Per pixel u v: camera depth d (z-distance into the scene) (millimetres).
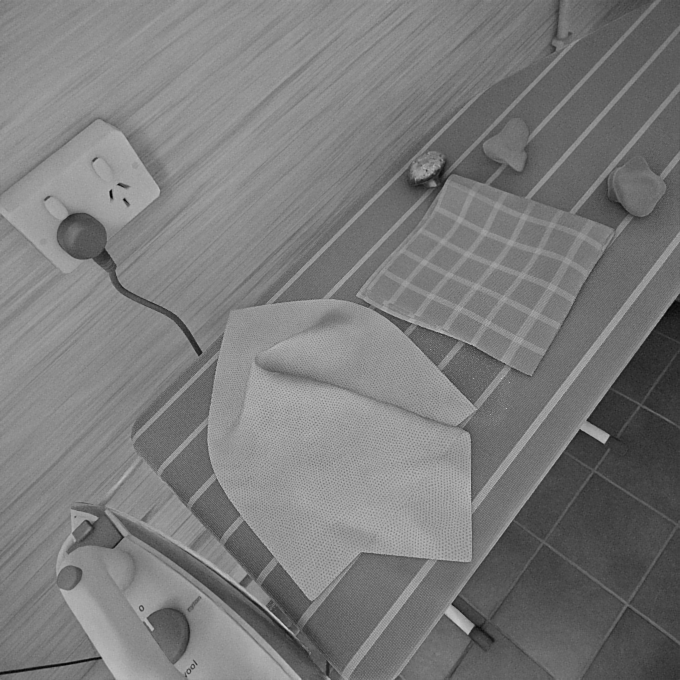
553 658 1128
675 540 1186
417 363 543
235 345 604
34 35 429
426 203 649
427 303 571
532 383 508
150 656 341
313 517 483
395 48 722
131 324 631
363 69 699
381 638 430
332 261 636
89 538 476
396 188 672
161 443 563
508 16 869
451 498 470
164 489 823
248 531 497
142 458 569
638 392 1364
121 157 490
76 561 387
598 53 715
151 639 354
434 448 486
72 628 826
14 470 613
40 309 543
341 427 520
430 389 526
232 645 406
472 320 549
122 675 335
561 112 676
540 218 584
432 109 844
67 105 470
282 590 465
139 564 453
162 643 409
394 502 478
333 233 658
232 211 658
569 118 668
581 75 701
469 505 464
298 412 523
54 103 462
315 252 649
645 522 1216
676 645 1095
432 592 439
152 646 348
